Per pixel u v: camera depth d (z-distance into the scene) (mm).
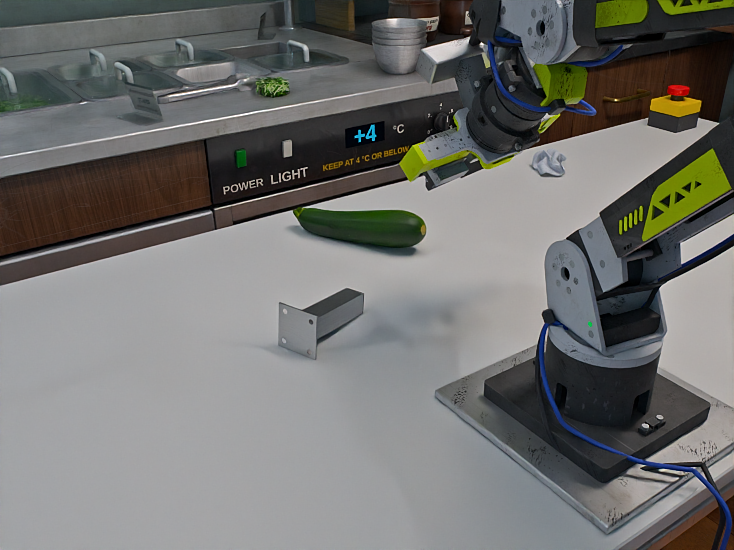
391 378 708
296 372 719
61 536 538
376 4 2044
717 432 619
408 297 850
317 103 1195
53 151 988
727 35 1781
